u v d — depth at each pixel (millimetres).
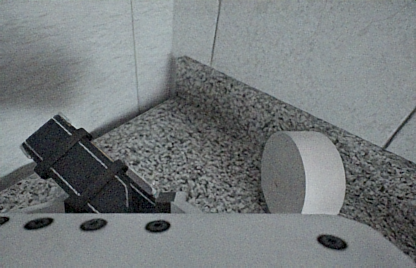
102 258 65
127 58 354
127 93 387
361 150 291
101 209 112
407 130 270
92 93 336
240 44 339
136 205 124
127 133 358
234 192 306
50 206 118
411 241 287
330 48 276
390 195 296
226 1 321
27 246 70
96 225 81
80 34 284
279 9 288
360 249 71
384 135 286
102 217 87
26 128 287
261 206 296
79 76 308
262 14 302
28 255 66
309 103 321
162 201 126
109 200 113
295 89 323
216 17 342
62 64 284
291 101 335
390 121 276
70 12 264
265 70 336
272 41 311
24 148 121
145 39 363
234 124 390
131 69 370
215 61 378
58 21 259
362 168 300
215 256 67
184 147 352
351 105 292
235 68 362
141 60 377
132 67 370
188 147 353
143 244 72
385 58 251
